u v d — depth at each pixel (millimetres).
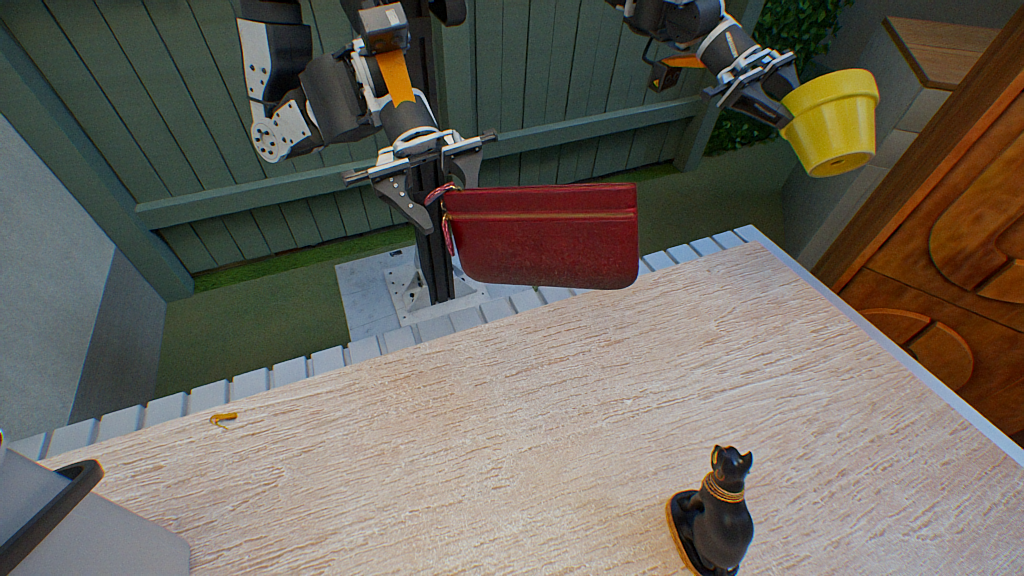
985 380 845
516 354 628
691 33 578
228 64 1261
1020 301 731
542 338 647
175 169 1405
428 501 493
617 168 2189
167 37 1170
